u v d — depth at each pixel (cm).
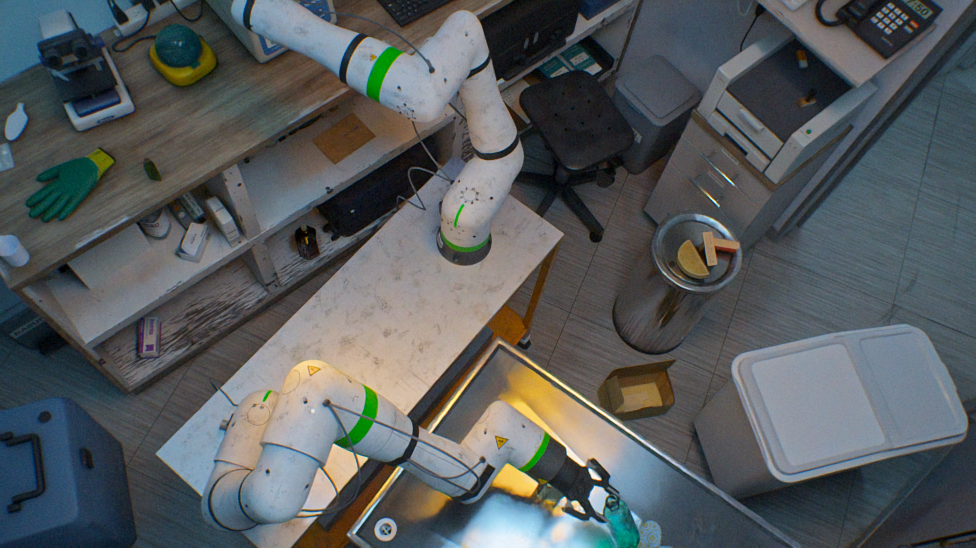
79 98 210.6
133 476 285.4
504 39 278.9
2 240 200.0
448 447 170.4
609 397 296.1
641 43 340.0
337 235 307.6
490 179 212.1
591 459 184.1
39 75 227.5
